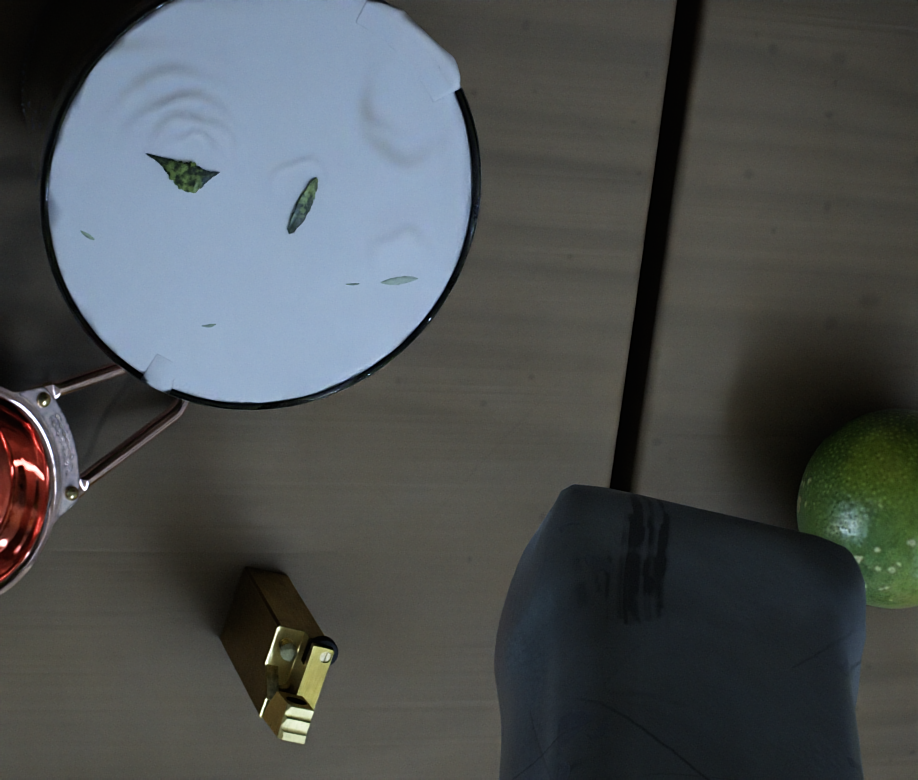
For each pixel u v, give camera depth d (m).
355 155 0.469
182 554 0.623
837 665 0.112
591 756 0.102
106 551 0.616
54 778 0.631
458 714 0.662
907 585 0.633
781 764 0.103
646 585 0.113
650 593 0.113
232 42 0.455
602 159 0.625
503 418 0.639
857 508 0.629
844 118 0.643
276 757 0.649
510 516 0.648
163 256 0.463
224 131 0.459
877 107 0.645
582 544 0.115
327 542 0.634
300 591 0.636
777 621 0.113
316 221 0.470
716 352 0.652
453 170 0.477
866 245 0.656
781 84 0.634
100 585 0.619
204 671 0.635
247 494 0.623
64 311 0.594
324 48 0.460
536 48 0.611
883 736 0.708
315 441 0.625
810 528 0.642
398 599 0.646
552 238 0.628
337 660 0.646
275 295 0.472
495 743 0.668
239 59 0.456
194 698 0.636
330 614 0.641
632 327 0.644
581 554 0.114
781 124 0.638
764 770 0.103
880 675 0.701
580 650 0.109
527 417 0.641
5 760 0.625
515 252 0.626
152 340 0.468
